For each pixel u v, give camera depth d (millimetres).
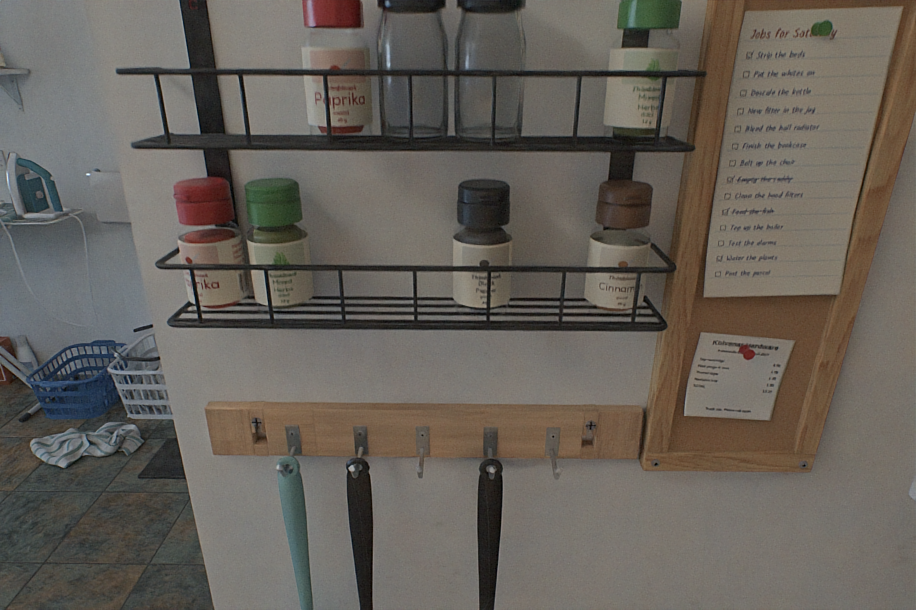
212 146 375
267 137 412
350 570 600
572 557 590
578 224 458
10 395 2780
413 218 458
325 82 360
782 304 471
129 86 422
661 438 515
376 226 460
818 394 496
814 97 410
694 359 490
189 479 558
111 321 2867
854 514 565
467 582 605
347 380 514
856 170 428
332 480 556
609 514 569
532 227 459
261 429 535
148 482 2217
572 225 458
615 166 438
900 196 447
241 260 435
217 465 551
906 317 485
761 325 479
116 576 1816
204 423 533
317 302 486
